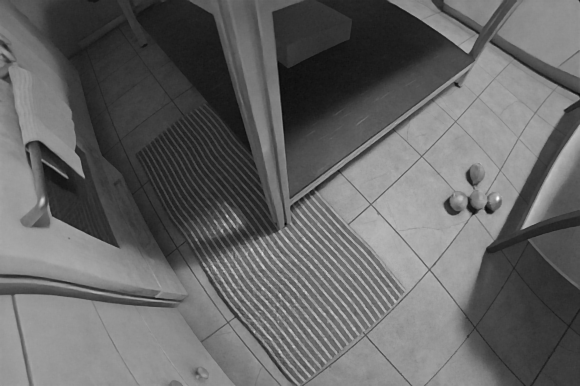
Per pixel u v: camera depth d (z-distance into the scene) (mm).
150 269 697
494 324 789
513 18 1190
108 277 441
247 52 283
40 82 434
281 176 618
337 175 1047
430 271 895
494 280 853
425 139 1090
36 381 218
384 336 828
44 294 312
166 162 1099
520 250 882
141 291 578
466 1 1320
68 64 1205
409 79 919
